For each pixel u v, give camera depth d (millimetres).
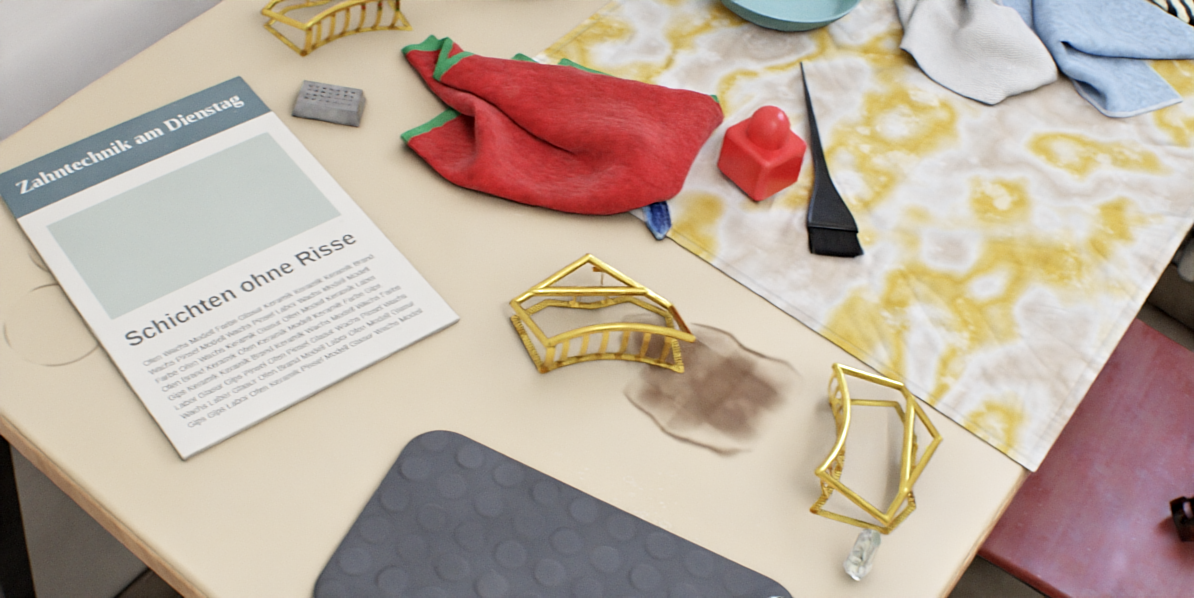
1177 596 1408
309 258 1095
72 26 1199
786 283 1154
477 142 1172
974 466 1068
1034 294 1189
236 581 922
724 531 1001
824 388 1094
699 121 1216
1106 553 1429
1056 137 1323
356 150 1180
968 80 1346
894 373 1112
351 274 1091
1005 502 1057
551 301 1107
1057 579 1401
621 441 1037
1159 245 1252
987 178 1271
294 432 1000
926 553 1013
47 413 978
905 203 1234
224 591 916
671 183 1181
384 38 1272
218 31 1249
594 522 985
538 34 1305
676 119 1215
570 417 1043
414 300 1085
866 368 1113
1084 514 1456
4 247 1064
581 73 1224
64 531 1535
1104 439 1523
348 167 1167
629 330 1057
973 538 1027
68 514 1528
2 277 1046
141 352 1018
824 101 1302
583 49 1298
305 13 1280
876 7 1405
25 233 1072
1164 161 1327
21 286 1043
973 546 1026
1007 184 1270
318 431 1004
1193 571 1430
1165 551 1441
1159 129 1357
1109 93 1351
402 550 950
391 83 1237
